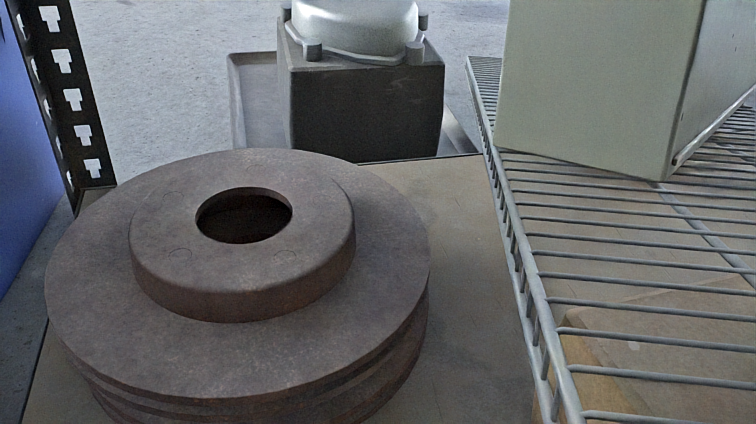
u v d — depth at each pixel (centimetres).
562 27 45.0
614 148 45.0
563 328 24.3
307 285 38.2
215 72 113.3
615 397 30.1
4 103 64.9
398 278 41.5
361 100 74.2
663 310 26.3
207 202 43.8
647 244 33.3
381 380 40.5
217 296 36.3
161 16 136.4
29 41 50.7
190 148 90.8
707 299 34.8
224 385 33.7
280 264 38.2
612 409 30.3
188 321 37.5
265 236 48.8
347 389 36.6
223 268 37.7
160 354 35.3
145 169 85.7
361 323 38.0
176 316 37.8
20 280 66.7
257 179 45.9
